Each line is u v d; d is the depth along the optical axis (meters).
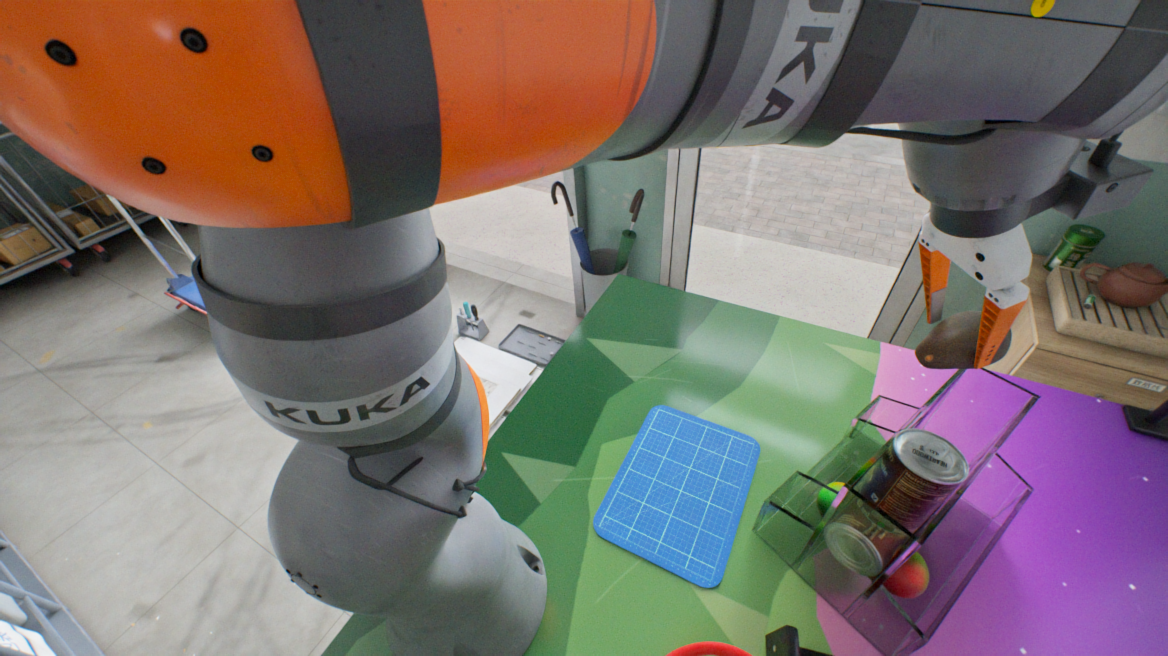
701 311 1.174
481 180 0.154
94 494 1.916
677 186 1.880
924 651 0.639
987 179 0.315
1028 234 1.407
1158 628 0.643
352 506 0.381
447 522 0.441
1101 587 0.682
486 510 0.614
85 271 3.181
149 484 1.935
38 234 2.984
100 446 2.092
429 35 0.110
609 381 1.023
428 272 0.270
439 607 0.510
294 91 0.104
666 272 2.176
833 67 0.197
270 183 0.119
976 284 1.562
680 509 0.801
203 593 1.608
